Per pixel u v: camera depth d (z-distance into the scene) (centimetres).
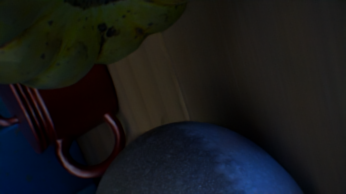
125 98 43.0
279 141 26.0
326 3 19.1
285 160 26.4
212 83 29.1
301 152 24.8
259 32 23.2
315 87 21.7
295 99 23.3
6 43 18.5
